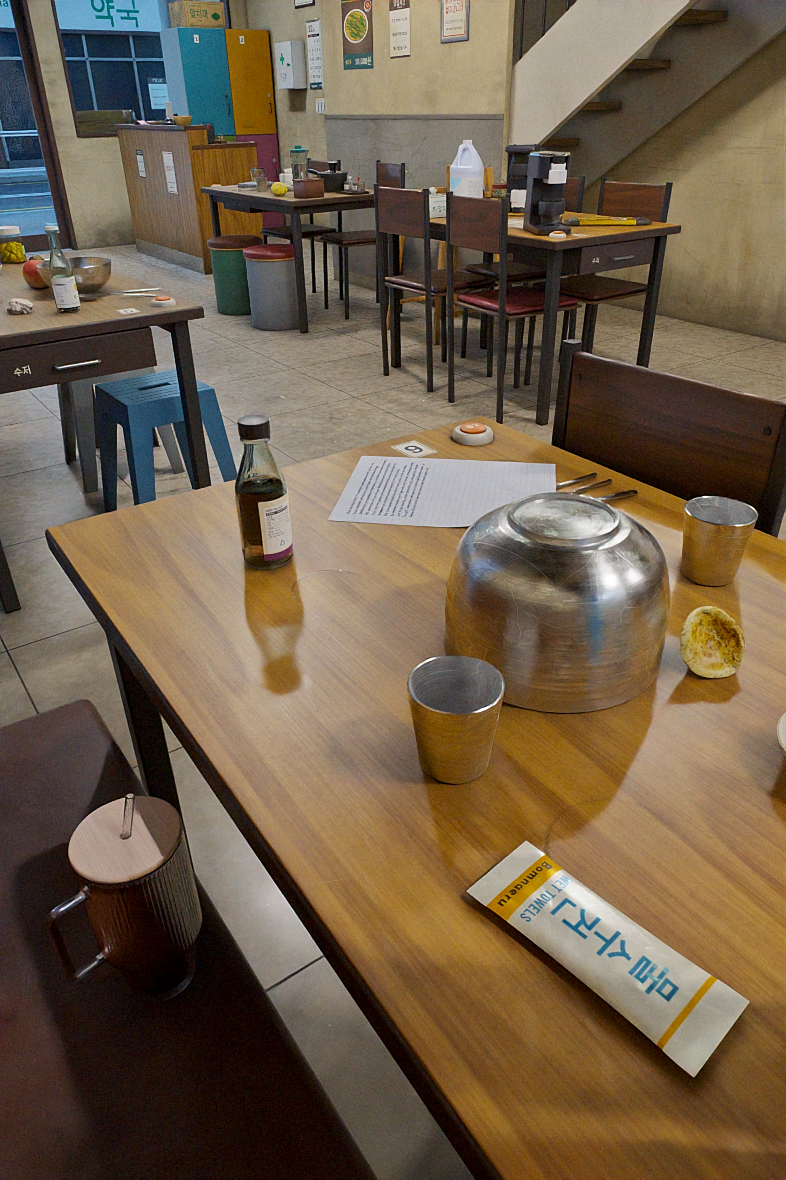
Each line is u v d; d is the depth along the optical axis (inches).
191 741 26.00
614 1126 15.91
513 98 170.77
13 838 36.29
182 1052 27.93
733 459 40.18
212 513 40.28
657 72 178.01
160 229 278.00
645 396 43.06
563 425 48.20
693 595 32.84
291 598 33.19
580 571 25.14
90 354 78.63
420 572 34.85
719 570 32.84
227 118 303.10
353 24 203.03
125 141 279.40
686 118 177.65
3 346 73.71
